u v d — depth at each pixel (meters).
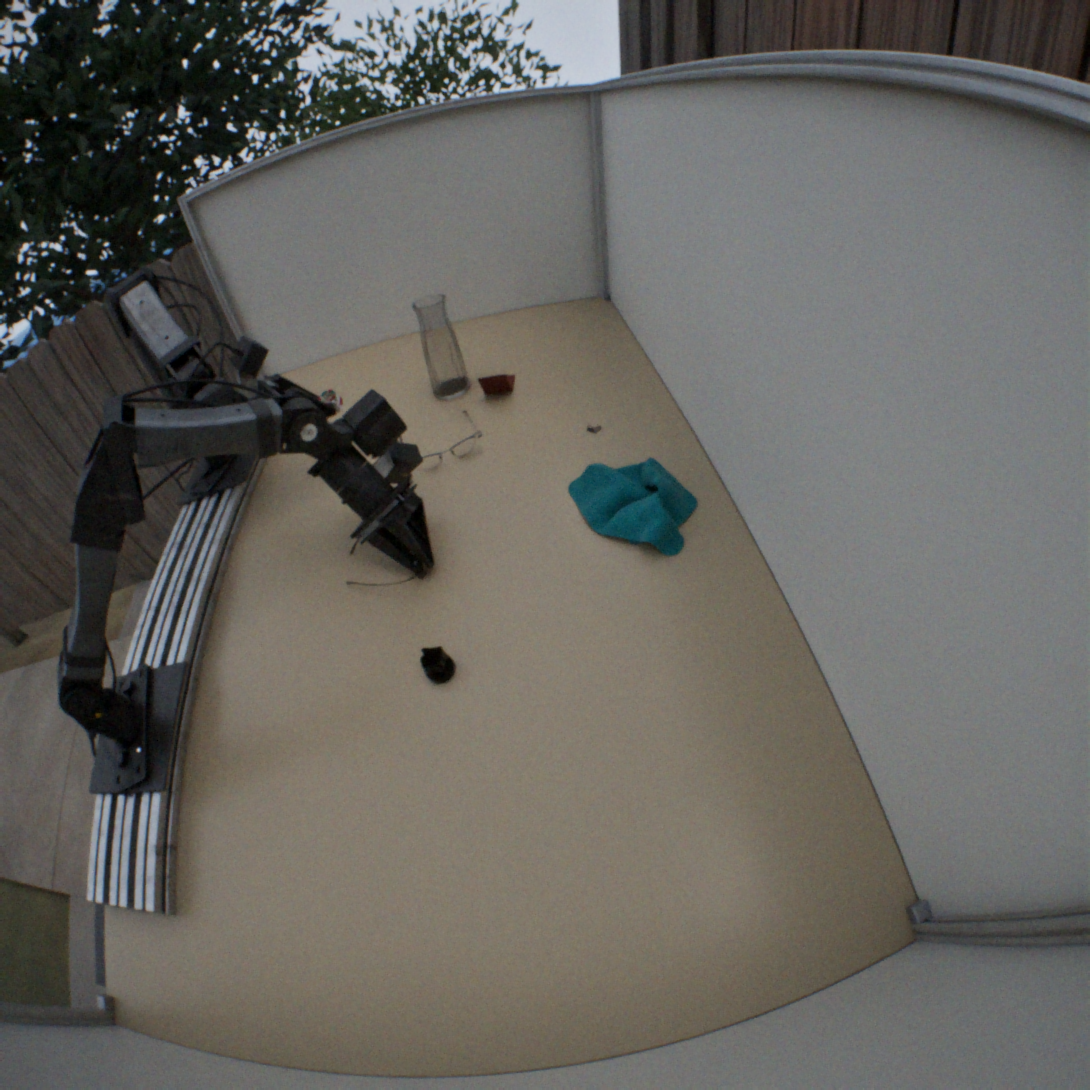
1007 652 0.256
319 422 0.475
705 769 0.474
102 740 0.413
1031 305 0.181
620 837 0.434
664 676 0.542
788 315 0.432
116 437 0.286
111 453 0.287
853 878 0.390
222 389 0.481
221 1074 0.194
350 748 0.487
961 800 0.309
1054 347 0.176
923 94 0.177
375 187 0.816
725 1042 0.278
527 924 0.380
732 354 0.584
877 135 0.231
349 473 0.544
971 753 0.297
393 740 0.496
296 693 0.527
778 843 0.421
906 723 0.381
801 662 0.545
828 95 0.251
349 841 0.421
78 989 0.539
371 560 0.659
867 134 0.239
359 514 0.574
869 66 0.190
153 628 0.551
